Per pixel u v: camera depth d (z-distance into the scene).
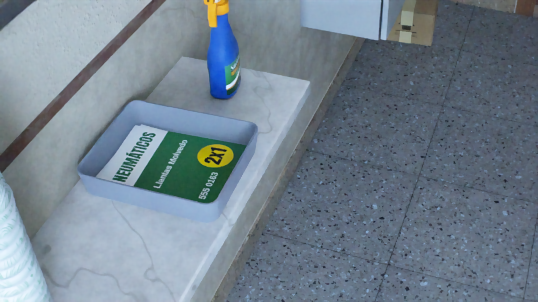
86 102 1.141
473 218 2.228
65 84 1.077
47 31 1.003
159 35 1.323
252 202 2.072
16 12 0.877
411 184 2.348
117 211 1.115
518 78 2.782
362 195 2.316
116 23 1.176
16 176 1.005
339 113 2.632
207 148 1.207
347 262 2.110
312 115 2.487
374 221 2.230
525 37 3.008
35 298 0.897
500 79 2.778
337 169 2.409
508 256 2.107
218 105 1.311
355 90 2.735
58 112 1.072
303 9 2.095
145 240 1.069
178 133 1.238
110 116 1.223
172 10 1.348
